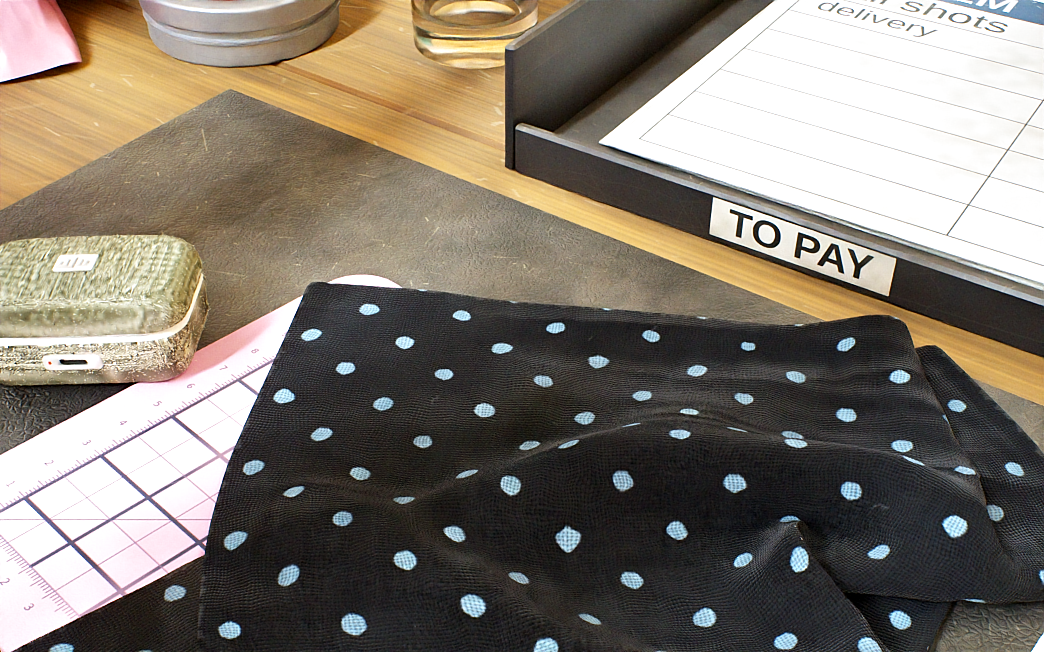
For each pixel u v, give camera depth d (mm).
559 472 387
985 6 658
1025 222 510
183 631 358
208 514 395
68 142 568
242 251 505
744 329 467
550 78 548
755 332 466
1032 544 385
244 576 370
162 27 622
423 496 389
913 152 549
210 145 565
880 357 440
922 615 366
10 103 594
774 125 566
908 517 369
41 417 432
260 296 483
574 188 535
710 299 483
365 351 453
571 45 553
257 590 366
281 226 518
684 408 424
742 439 386
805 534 378
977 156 547
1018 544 384
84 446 418
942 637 364
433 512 383
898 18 647
